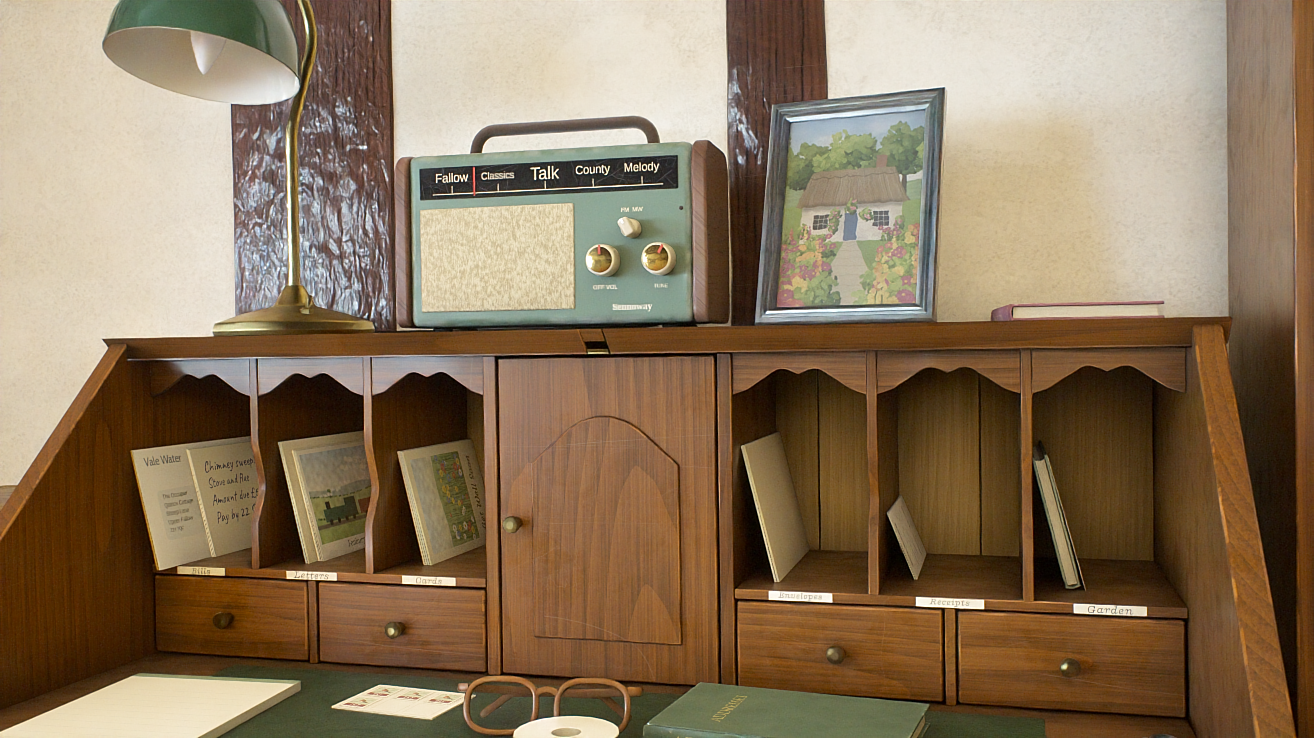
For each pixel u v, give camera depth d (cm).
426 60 128.7
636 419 99.4
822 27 116.6
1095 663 89.9
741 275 119.2
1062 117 111.1
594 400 100.4
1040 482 95.3
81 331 141.6
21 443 144.3
